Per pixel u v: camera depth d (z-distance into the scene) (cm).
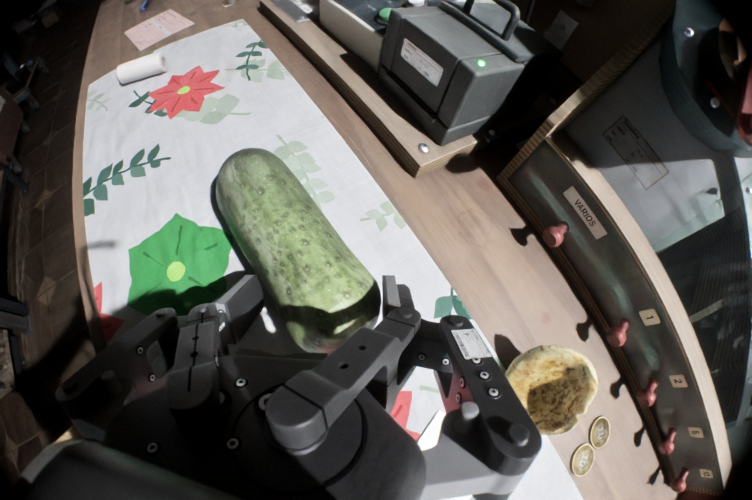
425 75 17.8
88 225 16.4
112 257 15.9
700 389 11.1
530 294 19.3
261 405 5.8
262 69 24.7
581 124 16.6
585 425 15.9
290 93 23.5
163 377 8.7
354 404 6.1
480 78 14.8
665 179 13.1
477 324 17.9
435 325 10.0
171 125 20.7
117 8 31.0
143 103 21.5
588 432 15.7
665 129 12.1
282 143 21.1
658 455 15.0
